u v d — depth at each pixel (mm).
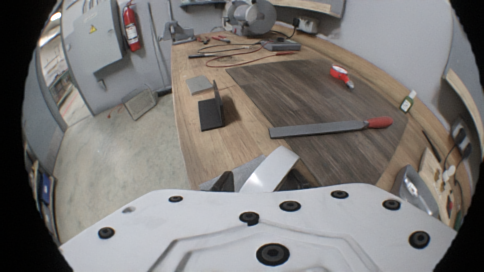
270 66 405
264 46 545
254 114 255
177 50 534
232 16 761
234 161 187
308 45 677
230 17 761
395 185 143
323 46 597
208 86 300
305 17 572
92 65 902
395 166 180
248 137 218
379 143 215
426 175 134
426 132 260
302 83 344
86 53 757
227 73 365
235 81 330
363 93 352
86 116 1364
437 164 145
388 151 201
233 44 574
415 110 297
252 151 200
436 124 216
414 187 127
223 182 93
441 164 162
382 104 324
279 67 405
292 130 220
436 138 220
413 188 127
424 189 115
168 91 1789
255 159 188
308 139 216
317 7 434
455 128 122
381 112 293
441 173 125
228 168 179
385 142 218
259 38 703
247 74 357
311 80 363
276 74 368
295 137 218
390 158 189
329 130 221
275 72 377
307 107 274
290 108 268
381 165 180
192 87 296
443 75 141
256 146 207
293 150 202
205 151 195
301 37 695
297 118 249
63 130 992
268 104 272
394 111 308
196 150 194
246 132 224
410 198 127
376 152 200
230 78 345
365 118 266
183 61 431
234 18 765
